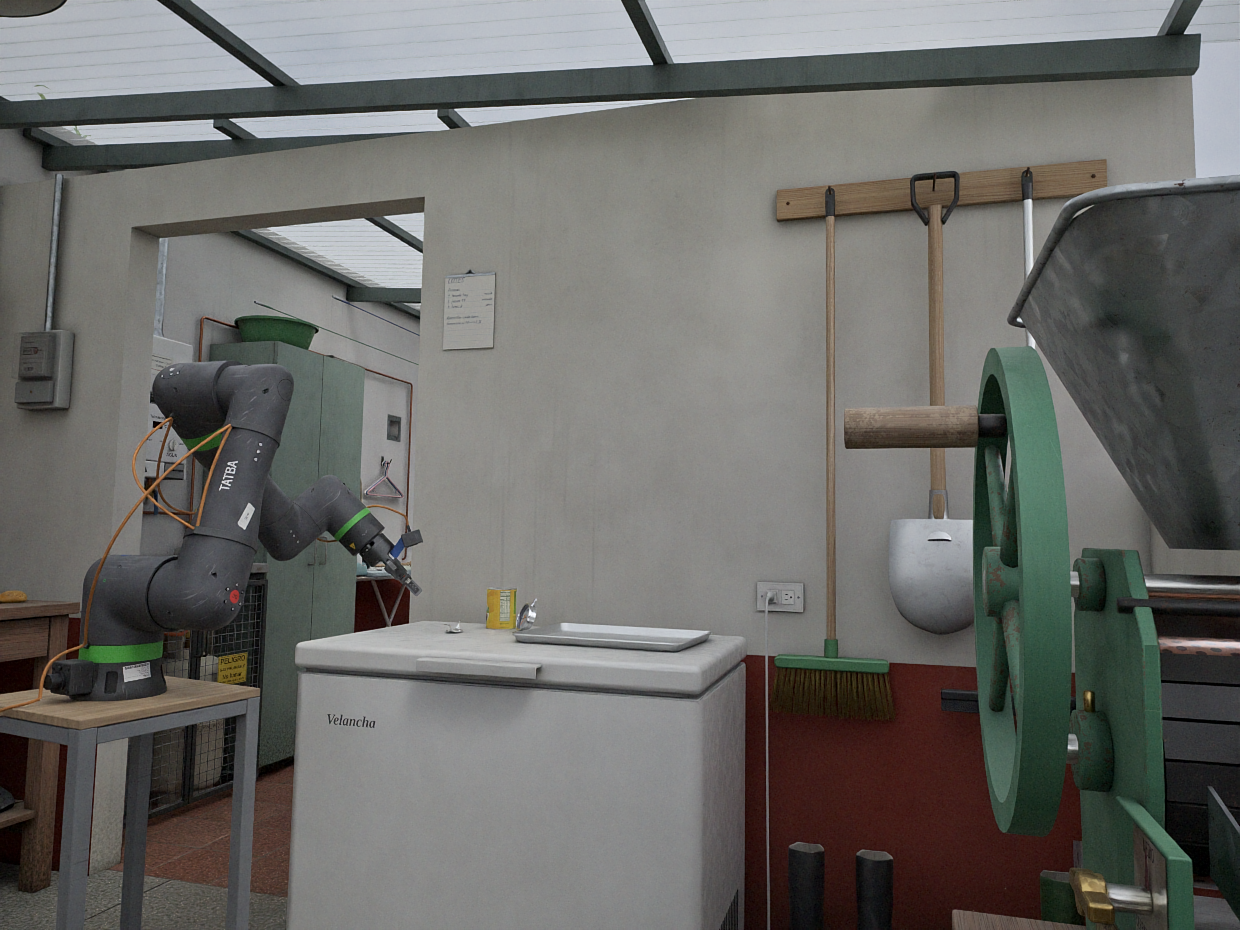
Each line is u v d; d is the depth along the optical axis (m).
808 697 2.182
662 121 2.491
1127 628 0.661
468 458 2.573
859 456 2.260
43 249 3.113
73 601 2.941
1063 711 0.580
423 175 2.698
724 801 1.903
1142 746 0.623
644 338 2.451
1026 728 0.591
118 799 2.938
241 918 1.678
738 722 2.079
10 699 1.575
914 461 2.220
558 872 1.734
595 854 1.716
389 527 5.636
